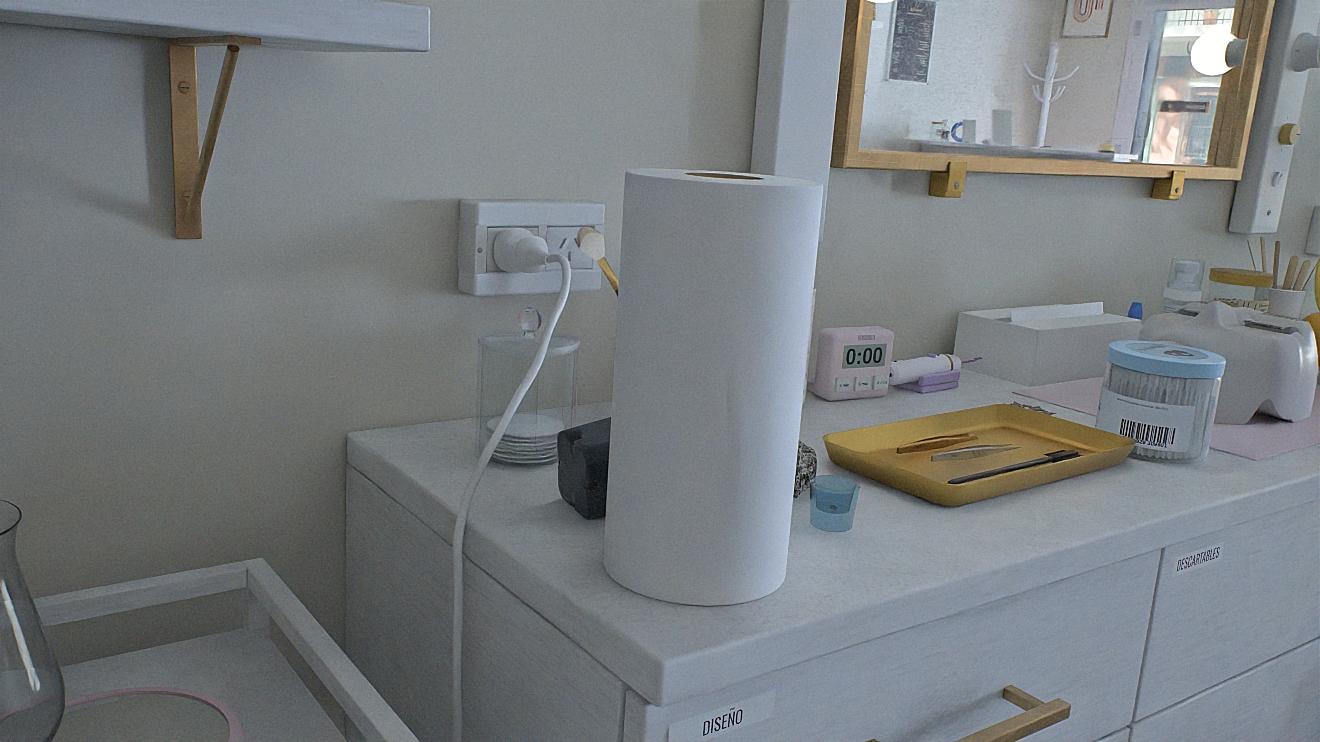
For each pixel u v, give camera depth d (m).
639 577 0.584
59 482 0.729
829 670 0.609
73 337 0.715
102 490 0.746
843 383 1.017
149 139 0.715
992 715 0.716
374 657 0.824
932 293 1.201
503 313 0.895
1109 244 1.377
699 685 0.534
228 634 0.733
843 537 0.688
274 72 0.750
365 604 0.831
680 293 0.543
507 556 0.635
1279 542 0.912
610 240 0.940
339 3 0.598
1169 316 1.111
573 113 0.892
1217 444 0.958
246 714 0.642
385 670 0.808
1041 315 1.193
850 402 1.025
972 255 1.227
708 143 0.978
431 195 0.836
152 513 0.768
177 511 0.778
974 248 1.226
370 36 0.611
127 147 0.708
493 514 0.687
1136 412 0.894
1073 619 0.749
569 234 0.881
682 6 0.930
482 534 0.660
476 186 0.856
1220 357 0.904
